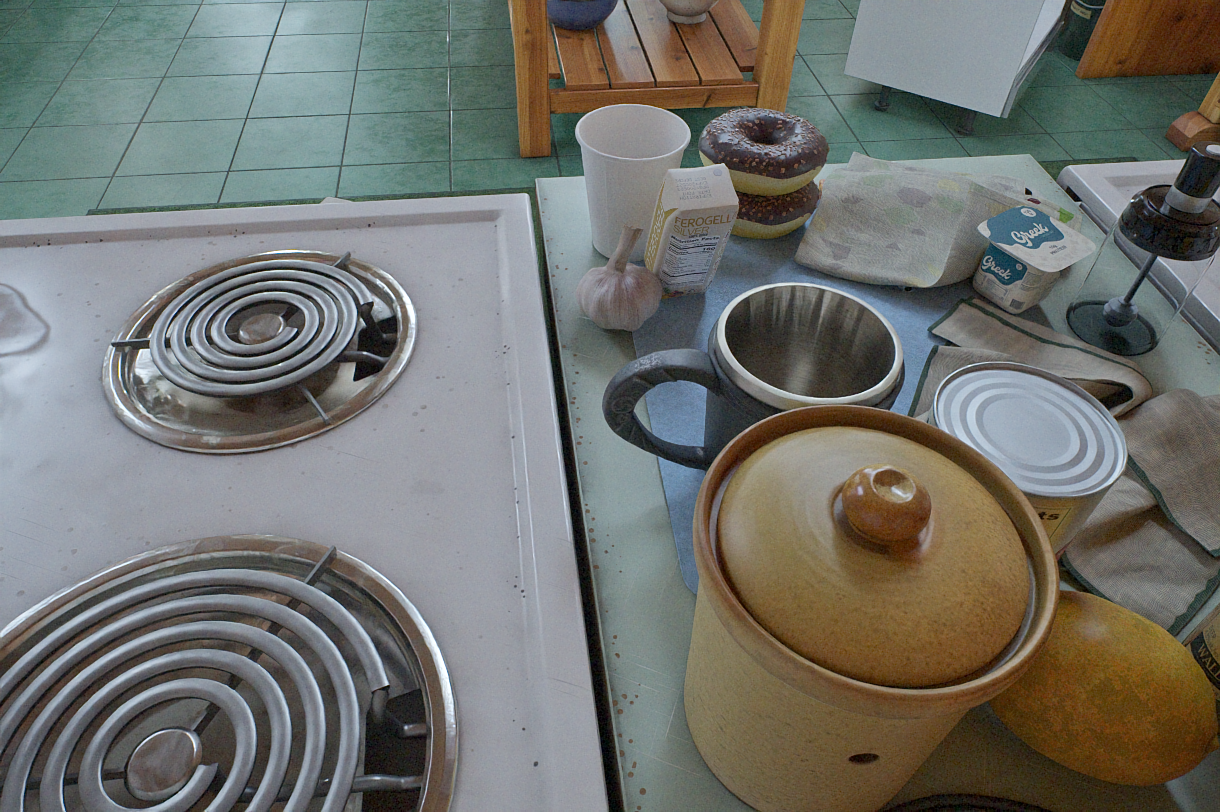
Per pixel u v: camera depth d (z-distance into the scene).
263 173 2.396
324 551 0.436
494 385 0.529
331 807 0.339
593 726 0.374
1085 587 0.445
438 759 0.363
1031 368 0.391
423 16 3.199
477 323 0.570
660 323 0.582
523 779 0.362
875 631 0.264
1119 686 0.335
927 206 0.661
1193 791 0.372
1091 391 0.505
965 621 0.267
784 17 2.290
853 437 0.320
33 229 0.623
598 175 0.577
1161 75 2.999
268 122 2.602
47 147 2.466
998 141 2.631
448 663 0.398
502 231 0.639
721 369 0.414
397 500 0.465
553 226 0.665
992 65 2.456
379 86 2.788
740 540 0.290
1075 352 0.550
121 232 0.626
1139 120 2.753
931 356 0.556
